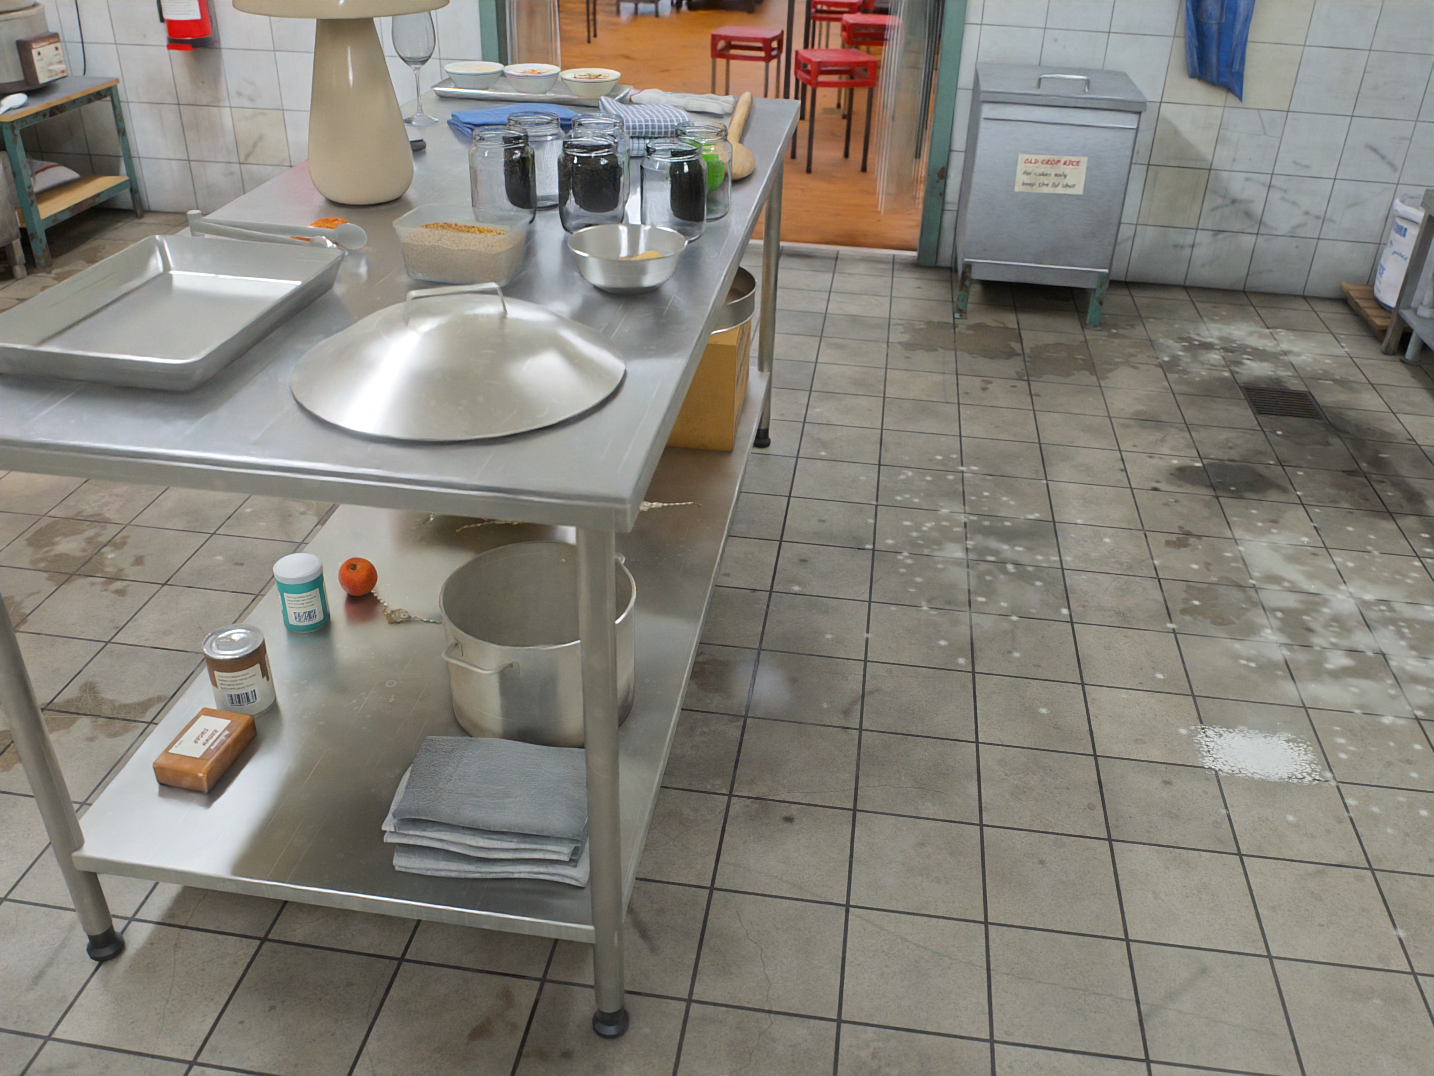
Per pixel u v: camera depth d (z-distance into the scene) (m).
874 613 2.407
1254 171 3.939
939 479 2.896
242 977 1.621
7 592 2.374
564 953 1.675
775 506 2.761
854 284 4.060
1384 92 3.762
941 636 2.347
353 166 1.809
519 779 1.530
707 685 2.195
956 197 4.119
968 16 3.823
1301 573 2.584
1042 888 1.803
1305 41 3.721
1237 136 3.892
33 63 3.846
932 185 4.097
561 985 1.629
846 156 5.527
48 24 4.239
